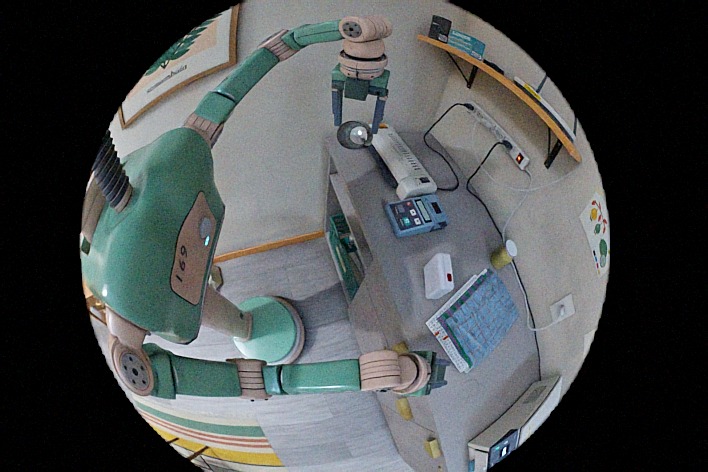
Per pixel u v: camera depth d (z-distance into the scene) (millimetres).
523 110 378
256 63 245
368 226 634
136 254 129
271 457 753
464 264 611
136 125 337
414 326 518
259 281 1318
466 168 782
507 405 387
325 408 1008
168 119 436
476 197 747
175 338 214
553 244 434
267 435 855
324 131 796
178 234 205
